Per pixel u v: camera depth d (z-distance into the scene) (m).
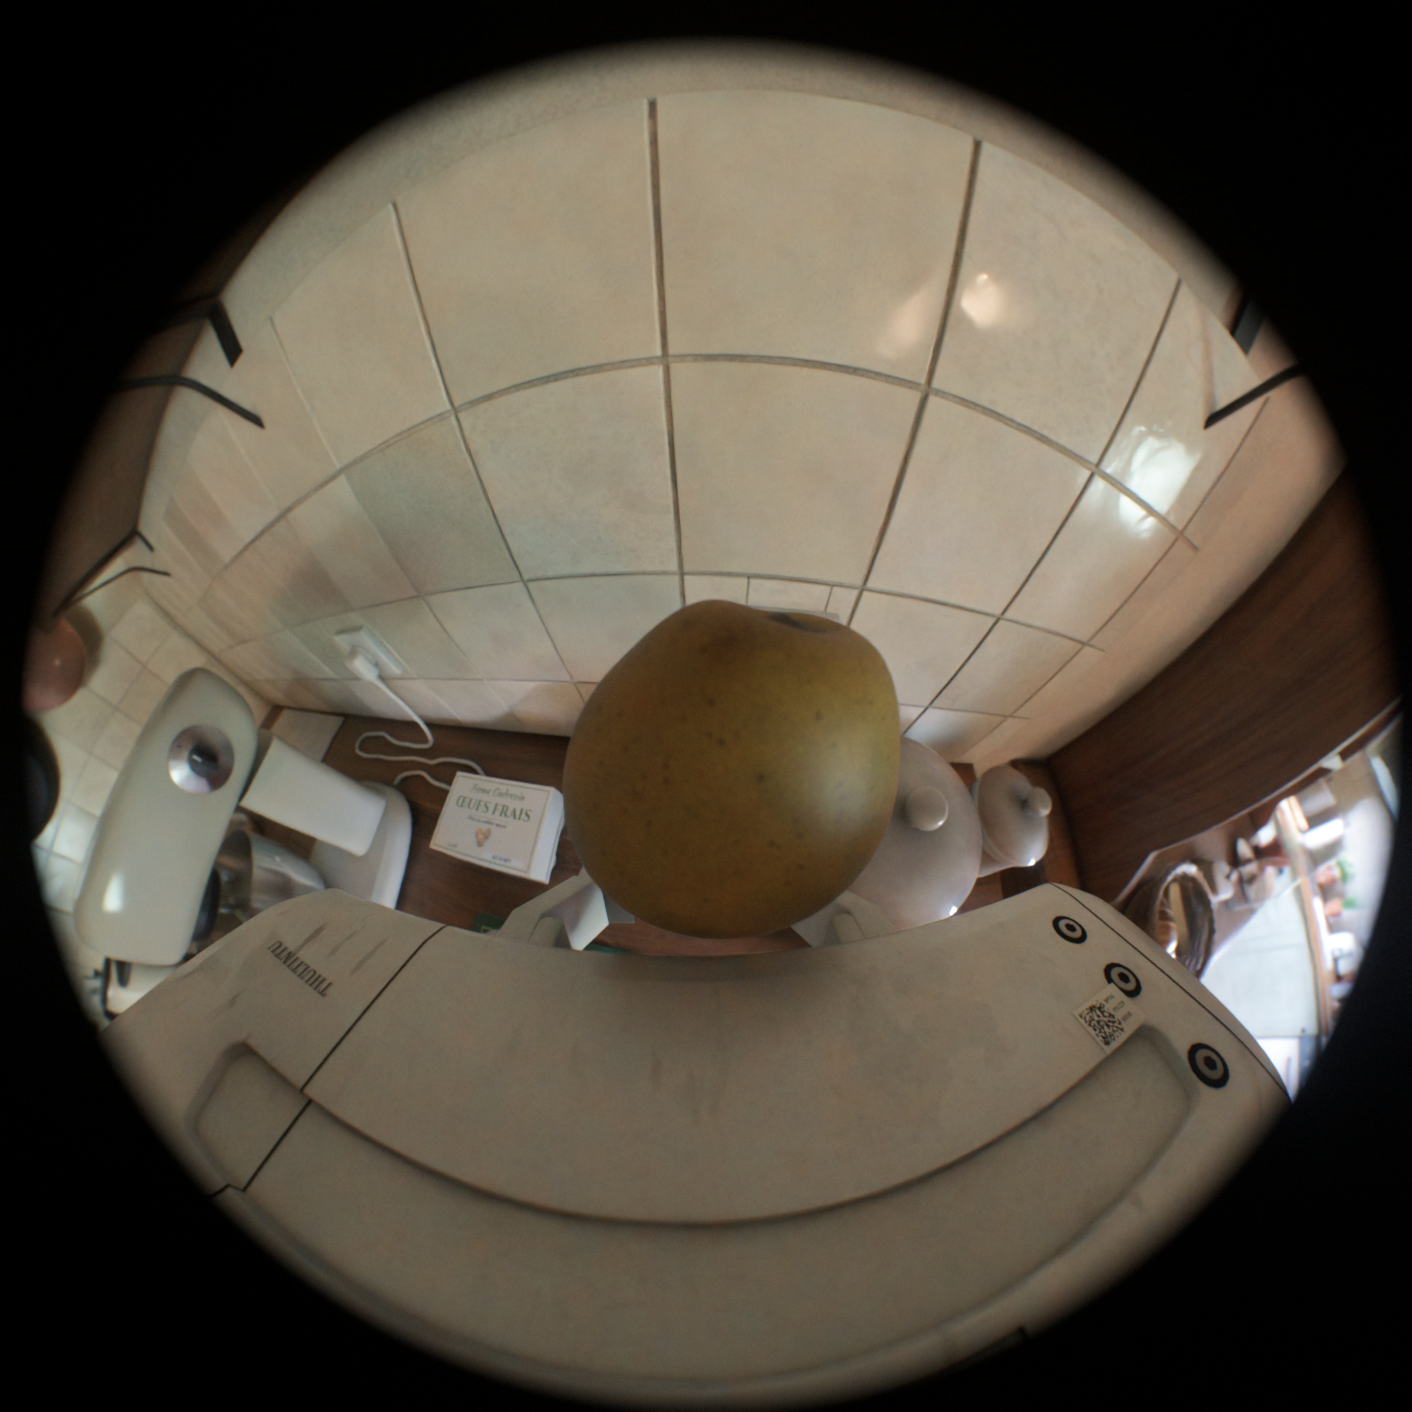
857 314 0.069
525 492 0.153
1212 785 0.112
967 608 0.197
